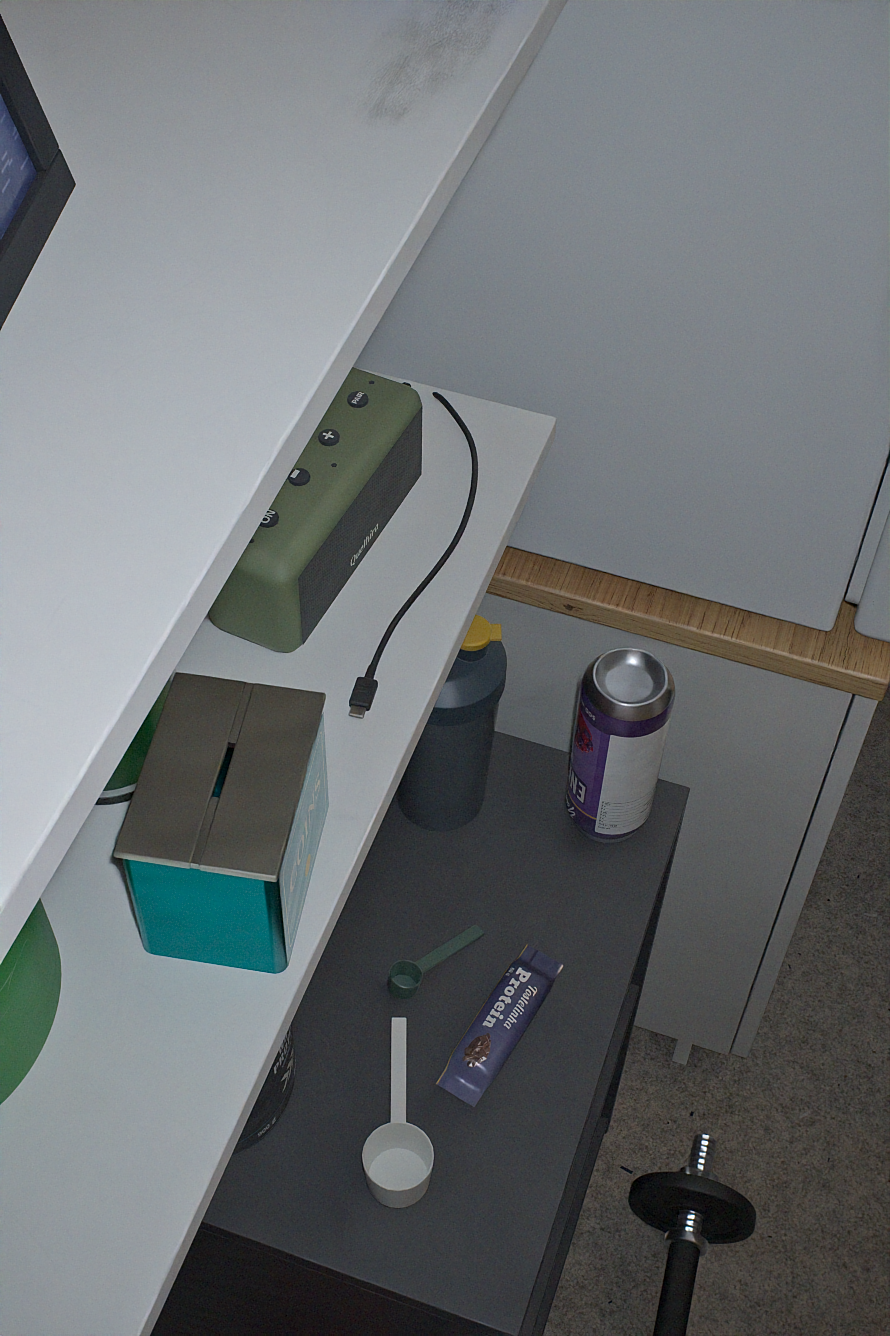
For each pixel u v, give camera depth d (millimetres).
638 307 1061
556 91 966
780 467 1120
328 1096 1115
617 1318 1632
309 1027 1146
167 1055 743
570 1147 1095
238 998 762
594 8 919
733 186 973
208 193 618
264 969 765
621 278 1049
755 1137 1753
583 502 1209
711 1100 1778
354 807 830
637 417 1131
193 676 766
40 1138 718
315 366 557
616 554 1238
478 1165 1086
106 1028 751
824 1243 1683
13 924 433
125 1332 667
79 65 671
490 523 956
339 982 1169
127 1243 690
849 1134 1757
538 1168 1086
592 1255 1671
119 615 486
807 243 984
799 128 931
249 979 768
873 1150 1746
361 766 846
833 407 1068
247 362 558
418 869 1229
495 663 1132
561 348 1108
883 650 1241
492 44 687
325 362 559
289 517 856
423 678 883
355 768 845
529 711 1410
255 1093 743
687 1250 1584
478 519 958
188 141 639
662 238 1016
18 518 510
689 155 967
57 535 506
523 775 1285
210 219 608
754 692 1293
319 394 556
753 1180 1723
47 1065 739
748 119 938
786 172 954
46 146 593
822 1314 1638
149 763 734
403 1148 1091
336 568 890
